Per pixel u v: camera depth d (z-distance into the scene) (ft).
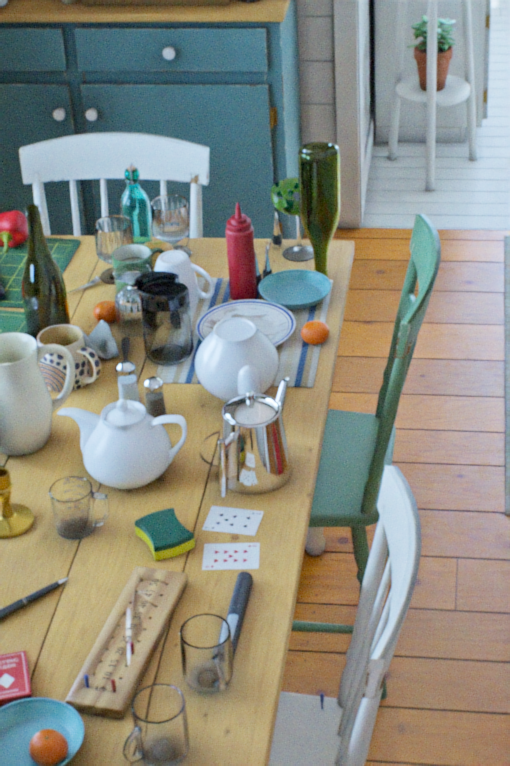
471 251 15.808
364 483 10.096
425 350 14.240
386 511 7.678
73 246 10.898
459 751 10.064
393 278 15.415
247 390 8.783
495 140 18.069
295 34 15.045
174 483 8.482
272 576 7.777
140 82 14.406
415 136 18.086
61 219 15.247
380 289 15.244
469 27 16.716
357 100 15.568
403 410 13.429
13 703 6.993
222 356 8.811
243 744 6.822
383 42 17.514
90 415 8.433
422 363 14.056
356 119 15.682
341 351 14.299
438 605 11.274
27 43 14.277
